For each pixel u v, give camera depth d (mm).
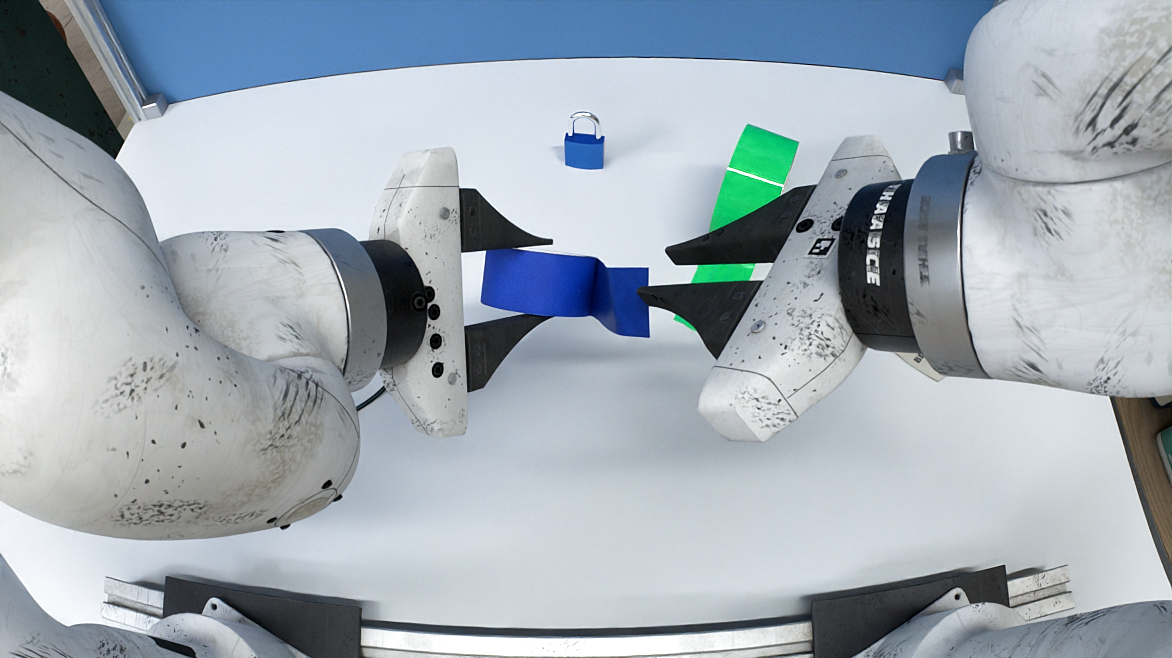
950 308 168
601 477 512
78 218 126
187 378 141
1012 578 437
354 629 411
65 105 1098
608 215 645
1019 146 128
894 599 404
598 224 640
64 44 1055
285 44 734
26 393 102
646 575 471
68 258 119
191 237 222
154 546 481
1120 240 114
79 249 122
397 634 415
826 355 210
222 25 692
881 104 730
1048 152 119
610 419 537
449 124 723
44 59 999
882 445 512
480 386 364
